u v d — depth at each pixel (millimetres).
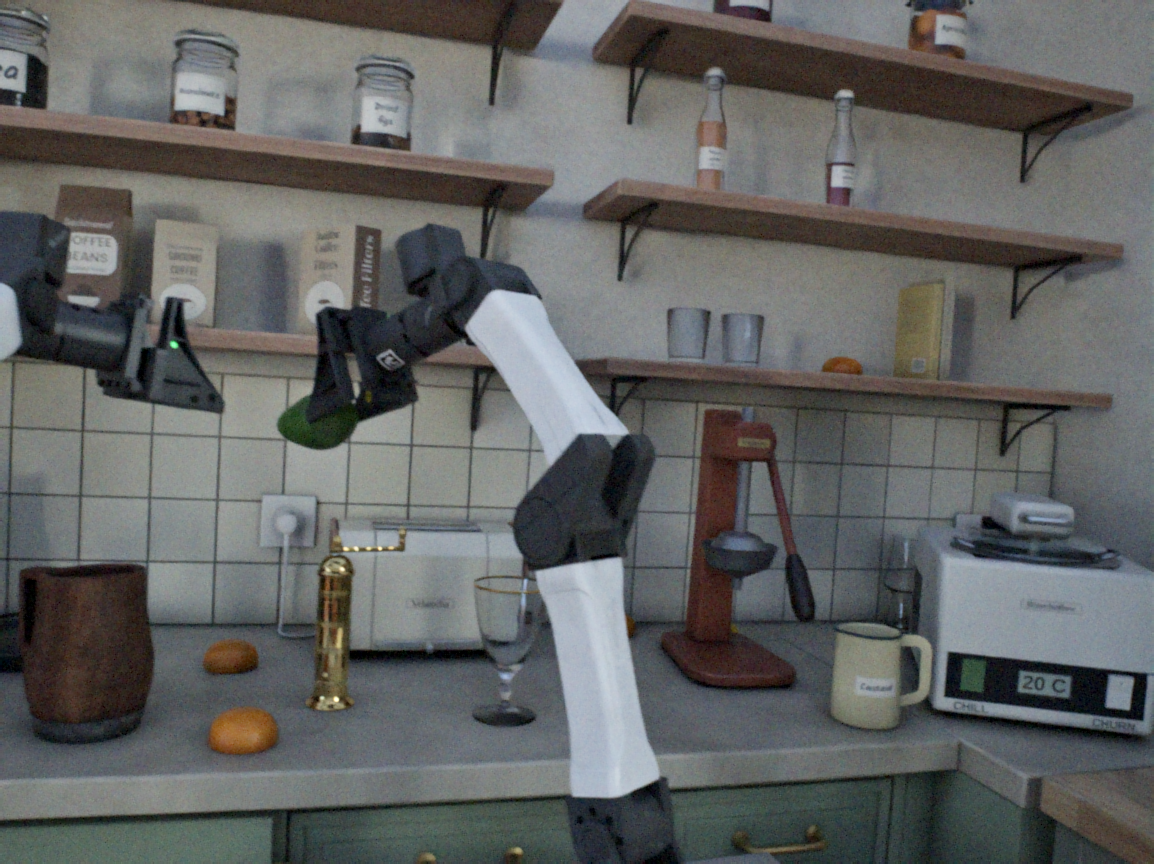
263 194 1469
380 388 976
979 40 1791
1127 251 1720
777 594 1717
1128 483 1695
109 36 1397
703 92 1503
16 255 778
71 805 878
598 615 791
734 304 1688
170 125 1223
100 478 1408
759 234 1644
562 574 794
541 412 825
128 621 982
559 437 801
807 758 1083
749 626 1672
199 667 1244
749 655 1394
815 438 1719
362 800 951
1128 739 1166
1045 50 1832
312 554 1497
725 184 1670
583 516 784
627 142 1619
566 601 798
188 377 883
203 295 1340
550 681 1282
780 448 1701
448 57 1531
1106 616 1157
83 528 1406
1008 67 1812
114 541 1418
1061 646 1171
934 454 1788
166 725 1030
